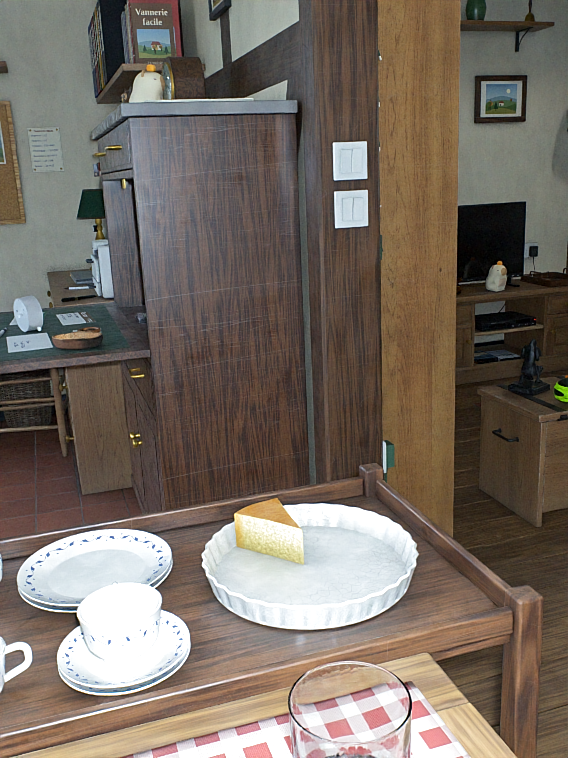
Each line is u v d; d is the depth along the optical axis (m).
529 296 4.258
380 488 1.186
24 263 3.841
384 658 0.792
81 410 2.899
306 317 2.013
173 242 1.827
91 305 2.624
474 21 4.094
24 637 0.876
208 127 1.789
